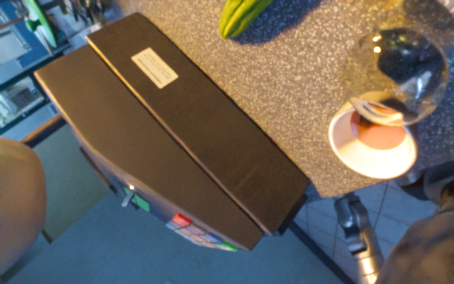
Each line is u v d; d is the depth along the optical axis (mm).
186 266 1939
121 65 325
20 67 3779
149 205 393
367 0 159
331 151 287
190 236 434
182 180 295
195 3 286
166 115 317
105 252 1787
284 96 287
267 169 331
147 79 329
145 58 341
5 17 4060
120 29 349
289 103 288
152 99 319
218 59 327
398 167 174
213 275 1973
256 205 306
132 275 1783
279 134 338
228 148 326
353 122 207
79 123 281
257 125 360
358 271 399
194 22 310
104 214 1899
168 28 358
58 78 294
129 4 388
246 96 336
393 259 268
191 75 354
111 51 329
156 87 328
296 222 2366
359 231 413
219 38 299
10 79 3654
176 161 302
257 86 308
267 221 302
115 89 314
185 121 322
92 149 276
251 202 306
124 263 1800
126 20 359
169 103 325
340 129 205
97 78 312
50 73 292
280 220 308
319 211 1957
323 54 217
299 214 2223
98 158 288
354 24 178
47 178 3295
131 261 1824
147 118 312
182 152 309
